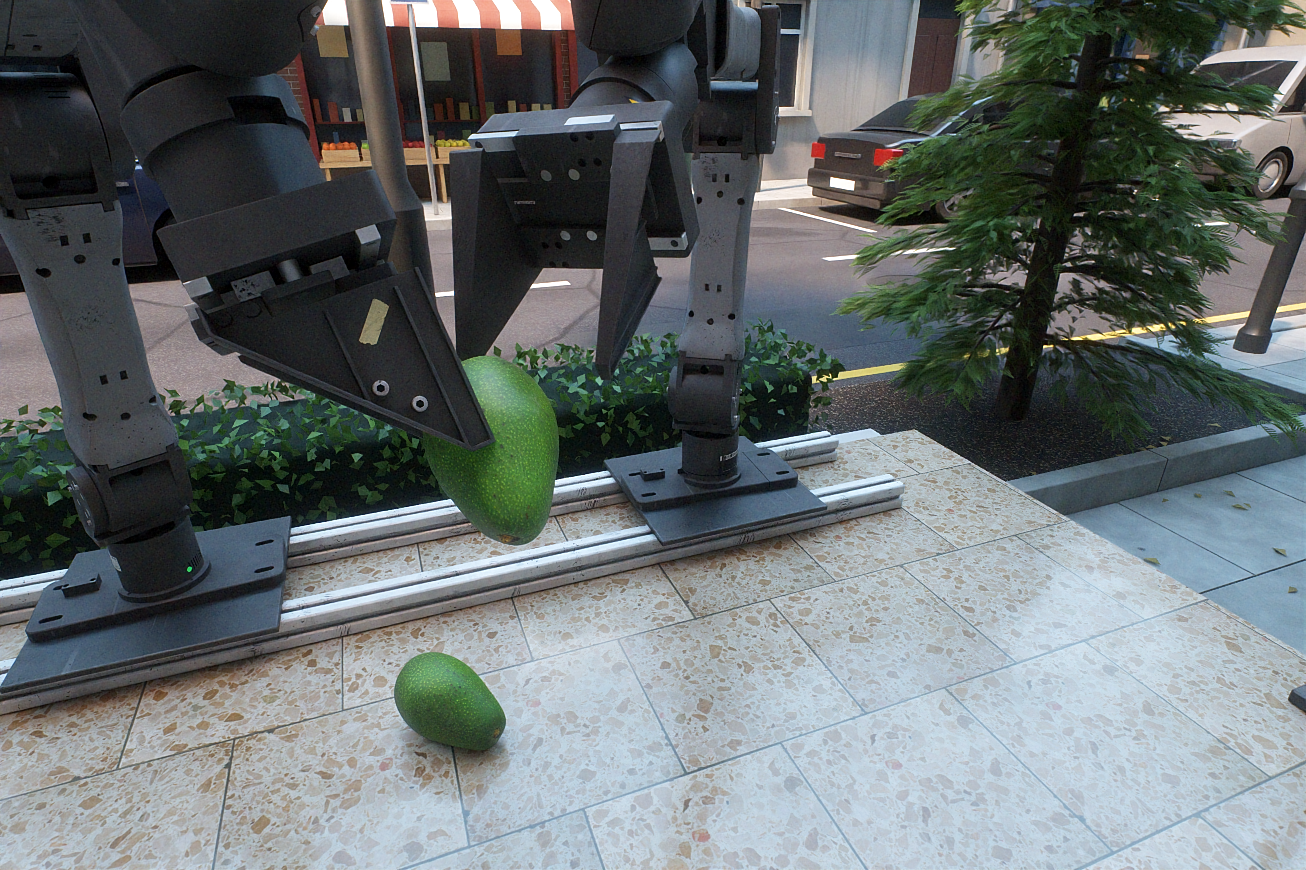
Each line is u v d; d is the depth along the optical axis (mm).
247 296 252
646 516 740
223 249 235
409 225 2195
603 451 1976
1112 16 2227
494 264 355
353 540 741
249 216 238
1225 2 2012
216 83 252
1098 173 2950
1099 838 456
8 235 440
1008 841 455
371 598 632
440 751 521
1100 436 2796
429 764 510
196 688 578
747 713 550
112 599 607
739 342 706
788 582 698
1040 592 681
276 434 1682
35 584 661
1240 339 3952
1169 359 2570
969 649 612
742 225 690
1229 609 1988
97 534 572
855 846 452
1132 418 2374
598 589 690
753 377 2024
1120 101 2706
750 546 754
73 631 583
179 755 519
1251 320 3904
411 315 274
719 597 678
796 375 2049
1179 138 2339
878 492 798
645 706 558
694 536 709
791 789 490
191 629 587
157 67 248
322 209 247
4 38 380
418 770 506
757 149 681
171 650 566
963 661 599
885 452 950
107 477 532
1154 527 2367
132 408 530
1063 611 656
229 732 538
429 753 519
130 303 505
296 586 698
